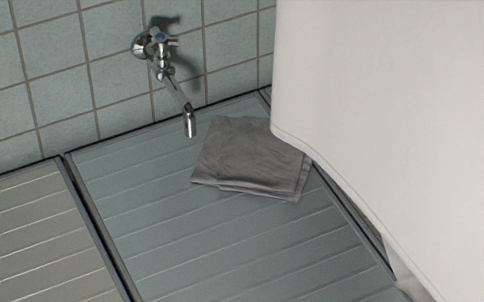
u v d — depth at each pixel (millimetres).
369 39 999
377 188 1088
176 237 1455
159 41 1426
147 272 1407
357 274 1403
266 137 1595
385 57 983
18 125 1510
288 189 1496
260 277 1400
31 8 1379
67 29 1433
